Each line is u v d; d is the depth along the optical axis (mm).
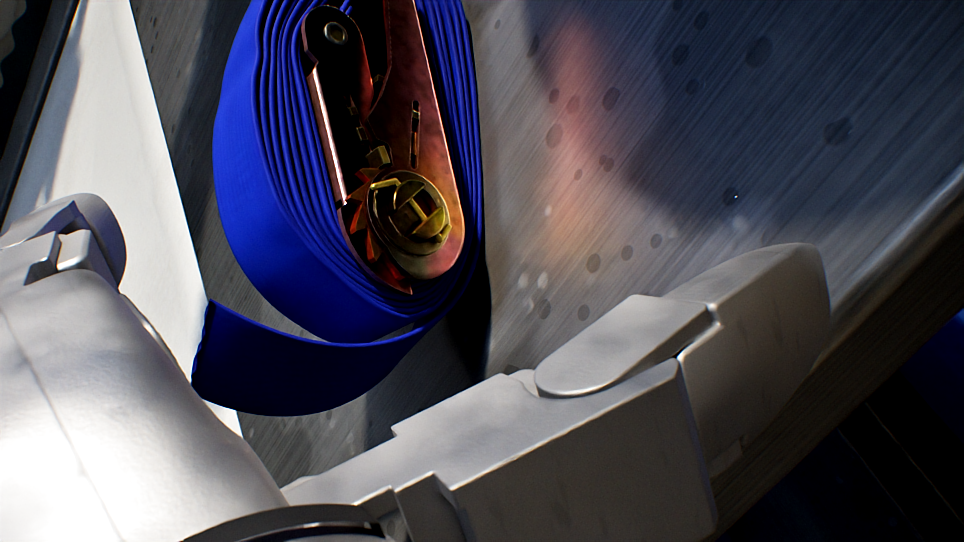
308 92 254
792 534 679
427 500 133
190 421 126
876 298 179
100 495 116
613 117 238
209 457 121
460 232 256
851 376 194
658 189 222
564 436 131
